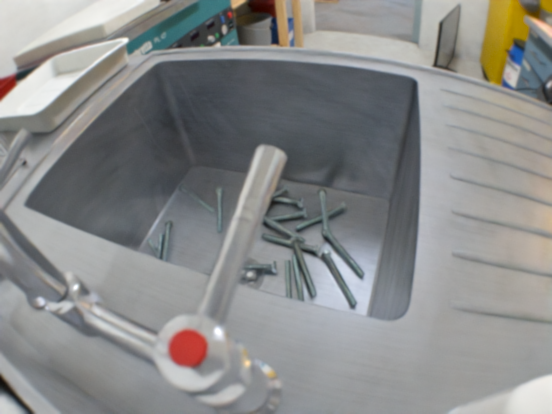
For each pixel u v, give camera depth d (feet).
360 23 9.903
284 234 2.142
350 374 0.671
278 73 1.747
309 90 1.773
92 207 1.681
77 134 1.466
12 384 0.375
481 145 1.104
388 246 1.695
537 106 1.294
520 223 0.843
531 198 0.905
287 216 2.180
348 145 1.991
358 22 9.985
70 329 0.790
